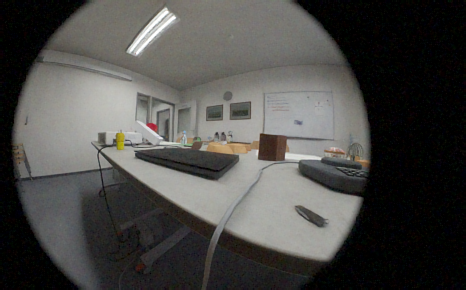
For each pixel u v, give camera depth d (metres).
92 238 0.584
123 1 0.679
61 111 1.409
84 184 1.408
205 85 3.151
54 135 1.357
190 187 0.162
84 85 1.665
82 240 0.529
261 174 0.226
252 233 0.073
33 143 1.031
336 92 1.163
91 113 1.884
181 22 1.165
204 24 1.191
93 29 0.964
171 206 0.124
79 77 1.546
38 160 1.119
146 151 0.357
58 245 0.381
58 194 0.958
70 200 0.939
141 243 0.637
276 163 0.334
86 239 0.553
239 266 0.499
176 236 0.627
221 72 2.519
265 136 0.384
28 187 0.774
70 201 0.922
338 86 1.106
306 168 0.190
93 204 1.001
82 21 0.730
